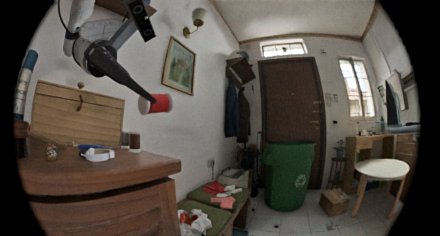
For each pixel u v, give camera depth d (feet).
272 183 3.959
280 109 5.891
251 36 6.595
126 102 1.604
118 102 0.933
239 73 6.152
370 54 2.497
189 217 1.516
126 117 1.611
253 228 2.866
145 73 1.881
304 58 5.257
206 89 3.674
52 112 0.321
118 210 0.324
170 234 0.532
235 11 4.665
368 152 2.660
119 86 1.473
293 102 5.583
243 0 3.869
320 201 3.210
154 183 0.540
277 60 6.012
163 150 2.258
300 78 5.411
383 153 2.265
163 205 0.540
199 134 3.329
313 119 5.045
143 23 0.535
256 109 6.525
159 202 0.522
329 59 4.526
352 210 1.840
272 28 5.544
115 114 0.908
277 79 6.013
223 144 4.634
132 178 0.391
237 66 5.440
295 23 4.625
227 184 3.452
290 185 3.504
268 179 4.313
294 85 5.571
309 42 5.063
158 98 0.471
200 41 3.368
